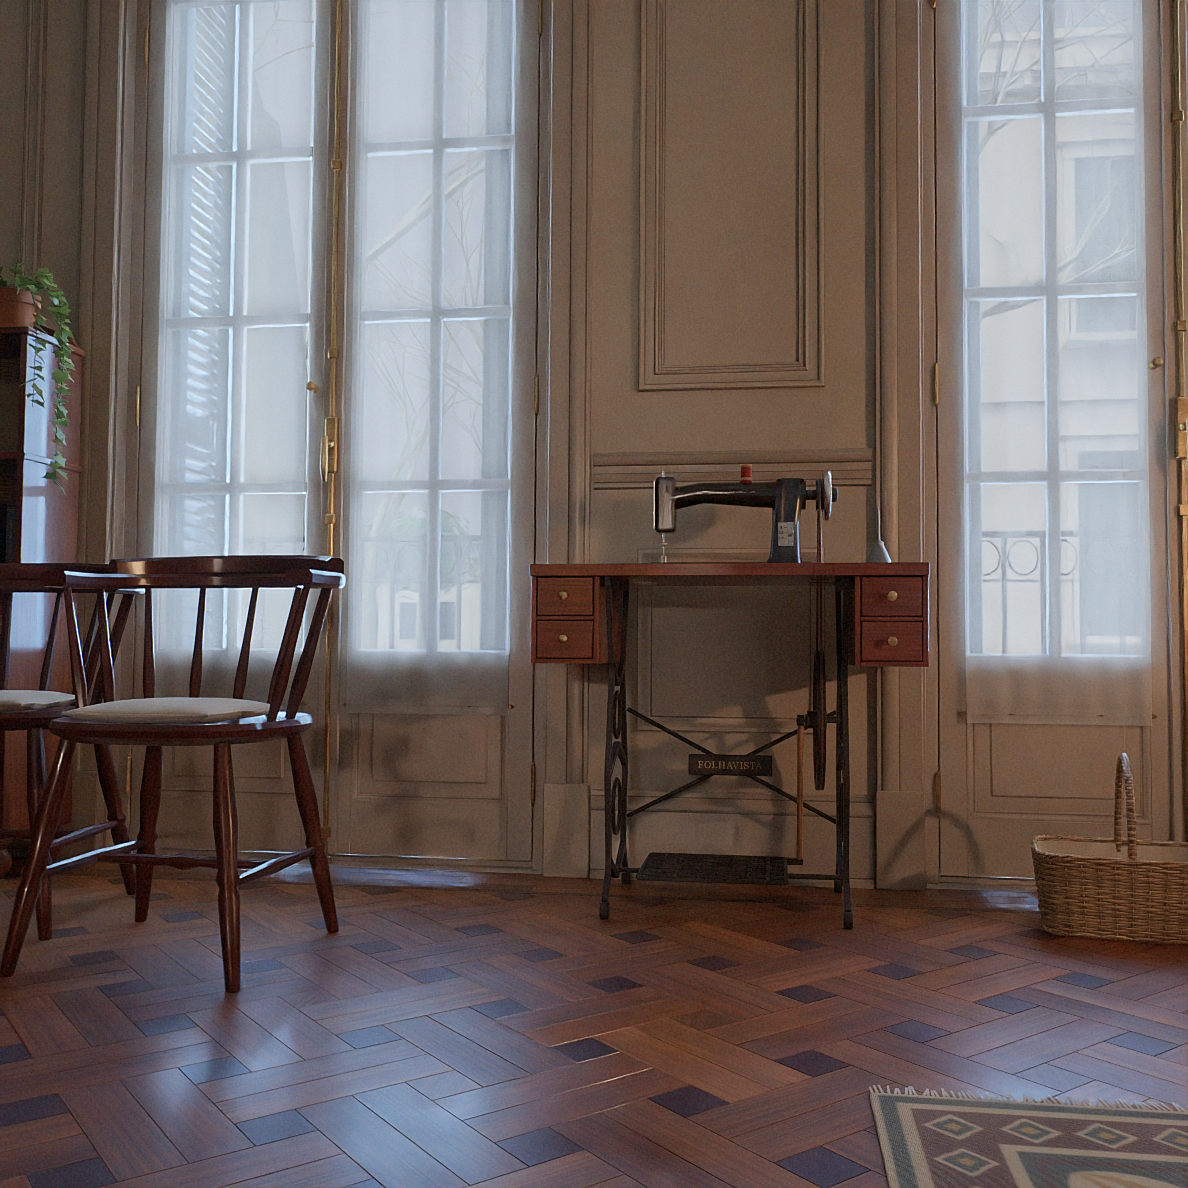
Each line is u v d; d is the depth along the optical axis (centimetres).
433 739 304.1
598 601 247.4
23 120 323.3
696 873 251.0
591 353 297.0
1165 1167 127.9
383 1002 187.1
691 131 295.7
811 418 288.0
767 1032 173.8
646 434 294.0
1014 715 281.4
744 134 293.7
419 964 209.4
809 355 287.9
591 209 297.1
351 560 309.4
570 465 293.9
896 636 237.6
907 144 285.6
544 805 289.9
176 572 242.9
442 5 310.3
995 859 281.6
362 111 312.7
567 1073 156.7
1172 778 275.5
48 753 297.3
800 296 288.9
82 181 317.8
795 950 220.9
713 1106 145.8
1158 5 284.8
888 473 281.5
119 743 200.2
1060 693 281.1
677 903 260.4
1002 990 195.9
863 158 288.9
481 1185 124.1
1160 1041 171.0
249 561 245.2
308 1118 141.3
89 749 310.7
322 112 316.3
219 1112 142.9
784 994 192.9
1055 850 254.4
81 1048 165.1
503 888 275.2
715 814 285.2
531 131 307.3
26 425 288.8
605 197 298.3
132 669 317.4
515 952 218.1
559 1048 166.4
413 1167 128.2
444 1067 158.6
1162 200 282.6
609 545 294.1
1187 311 279.5
